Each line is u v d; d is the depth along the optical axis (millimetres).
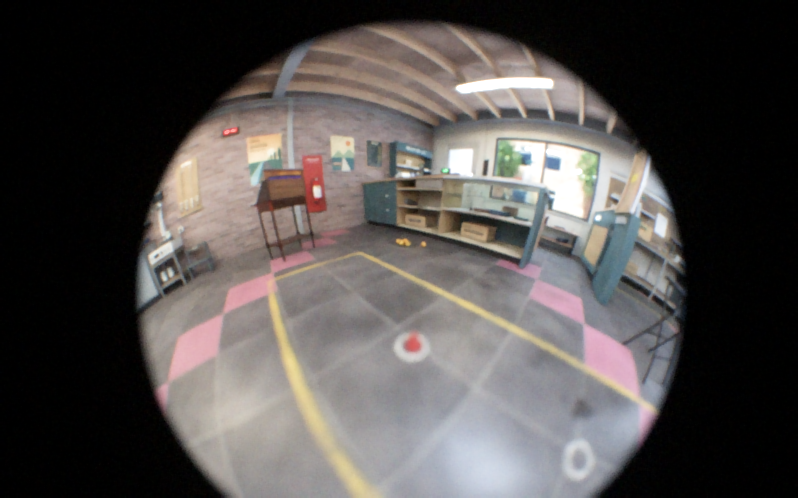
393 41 678
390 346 798
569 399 509
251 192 1860
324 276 1409
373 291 1219
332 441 425
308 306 1036
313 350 744
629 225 732
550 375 630
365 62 1084
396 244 2271
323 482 306
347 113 2191
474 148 3281
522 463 349
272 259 1790
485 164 1618
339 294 1172
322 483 303
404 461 396
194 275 1434
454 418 517
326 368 669
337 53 690
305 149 2125
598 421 376
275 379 582
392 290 1239
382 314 1002
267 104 1166
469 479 338
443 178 1986
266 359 658
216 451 231
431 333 881
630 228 728
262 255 1978
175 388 314
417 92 2056
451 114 2844
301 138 1964
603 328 868
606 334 812
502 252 1864
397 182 2589
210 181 1240
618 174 1341
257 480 231
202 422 289
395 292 1216
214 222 1584
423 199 2999
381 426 490
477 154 3301
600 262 1392
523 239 2068
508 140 2699
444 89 1822
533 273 1643
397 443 444
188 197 1030
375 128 2726
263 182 1213
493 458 385
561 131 1780
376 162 3164
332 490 291
